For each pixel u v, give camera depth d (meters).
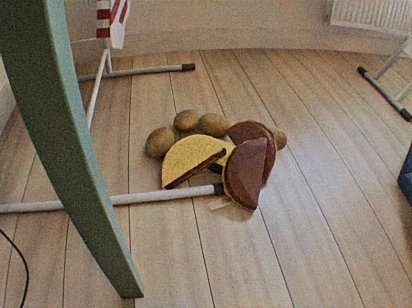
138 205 0.641
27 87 0.179
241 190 0.622
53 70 0.177
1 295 0.435
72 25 1.060
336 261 0.542
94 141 0.793
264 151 0.657
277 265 0.541
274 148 0.696
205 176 0.713
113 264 0.375
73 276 0.499
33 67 0.171
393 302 0.456
